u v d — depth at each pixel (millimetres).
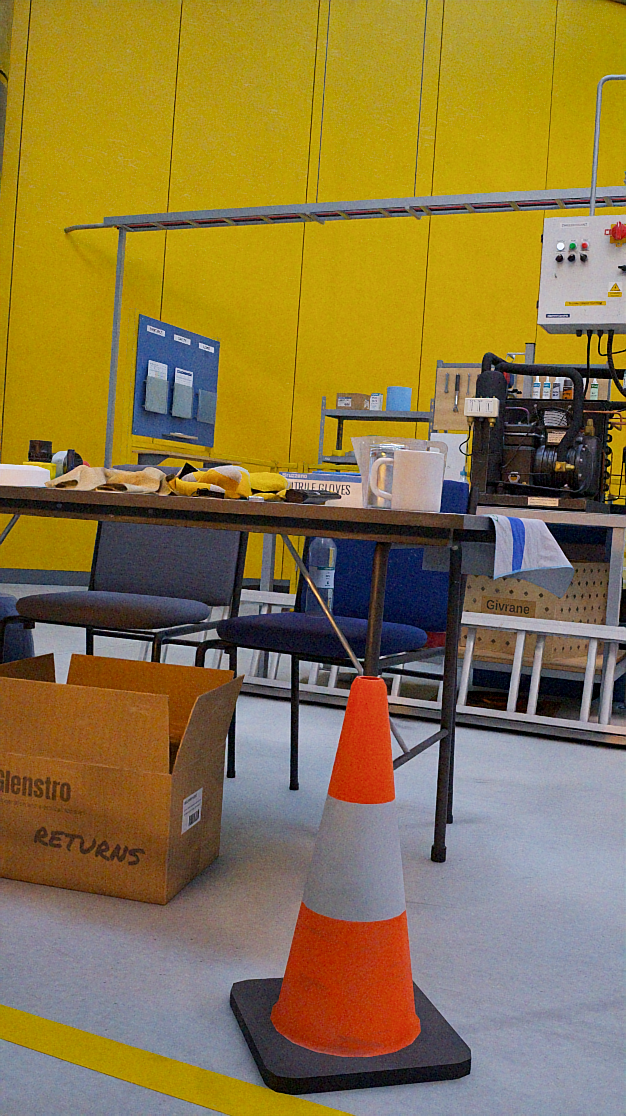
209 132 8656
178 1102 1253
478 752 3319
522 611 3939
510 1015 1538
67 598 2523
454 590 2170
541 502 3844
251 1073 1332
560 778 3039
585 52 9913
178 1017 1468
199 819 2023
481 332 9678
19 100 8099
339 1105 1270
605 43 9988
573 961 1747
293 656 2682
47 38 8143
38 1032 1394
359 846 1386
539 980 1665
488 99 9566
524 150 9732
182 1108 1241
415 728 3637
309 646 2161
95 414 8461
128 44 8372
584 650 4043
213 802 2101
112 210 8410
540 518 3757
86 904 1859
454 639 2181
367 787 1396
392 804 1416
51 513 1919
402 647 2262
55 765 1922
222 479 1869
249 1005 1473
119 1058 1344
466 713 3711
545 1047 1446
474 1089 1326
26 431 8275
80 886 1916
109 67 8330
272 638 2205
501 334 9755
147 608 2422
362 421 9304
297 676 2690
